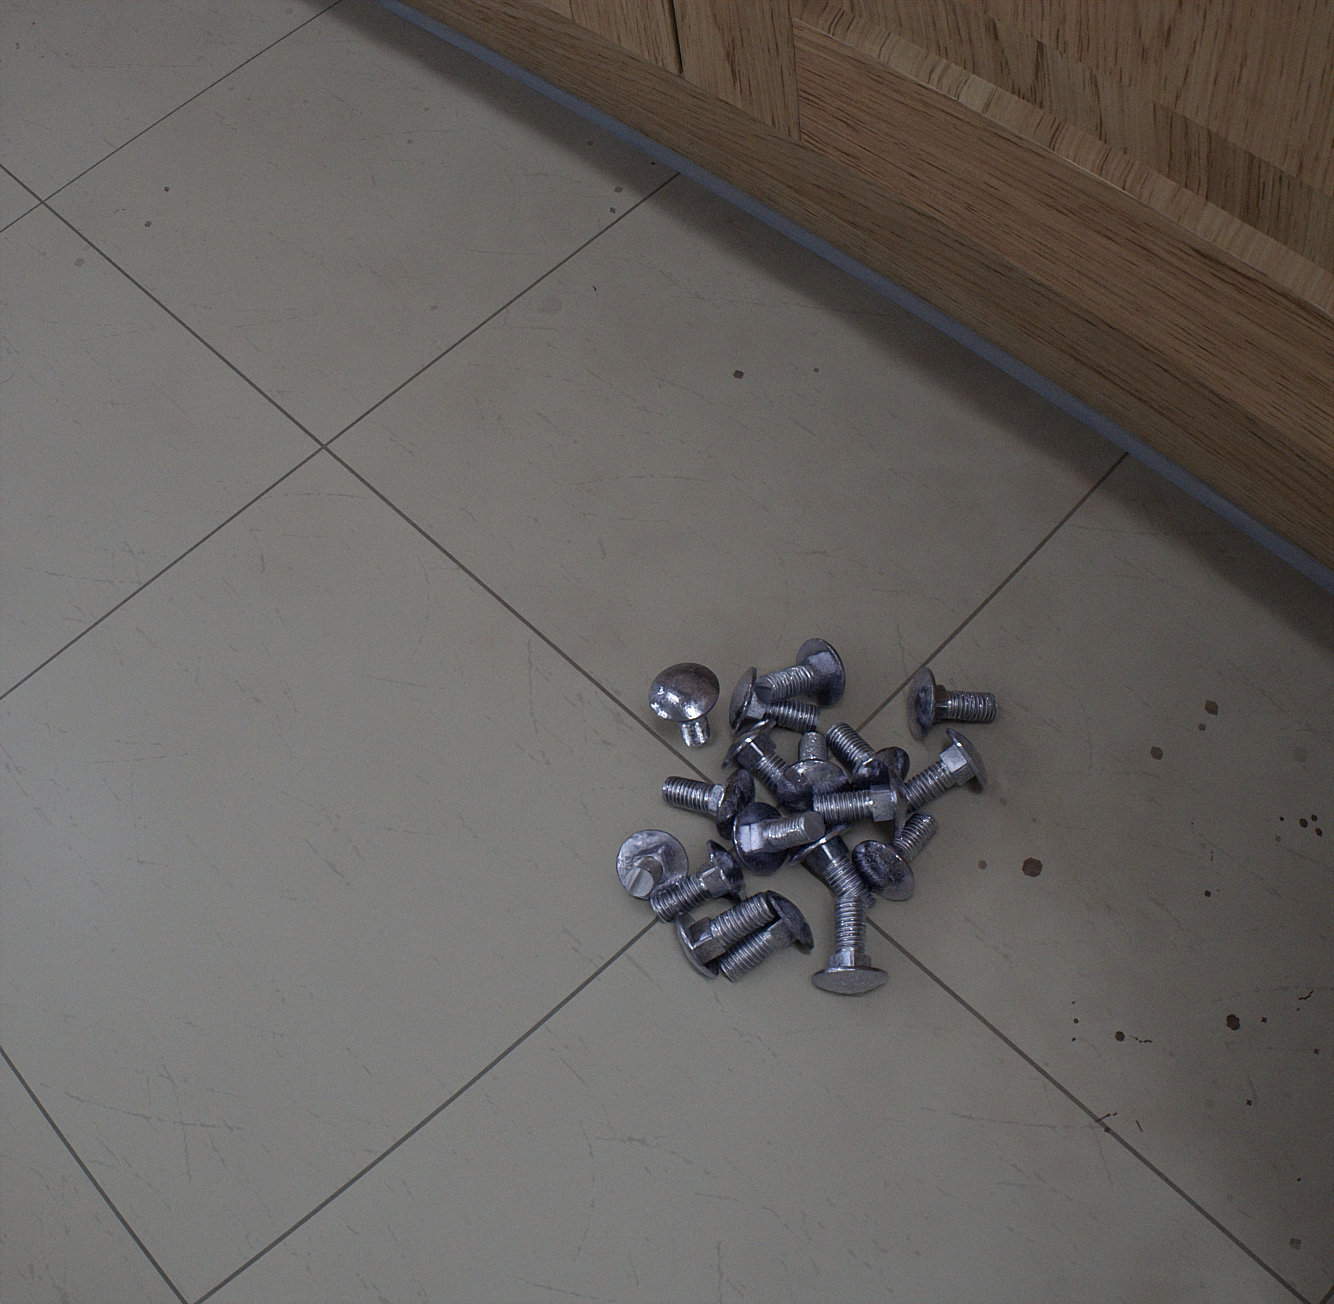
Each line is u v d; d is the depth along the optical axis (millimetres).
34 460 872
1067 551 688
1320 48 407
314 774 714
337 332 877
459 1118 603
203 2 1107
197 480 836
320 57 1034
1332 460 507
